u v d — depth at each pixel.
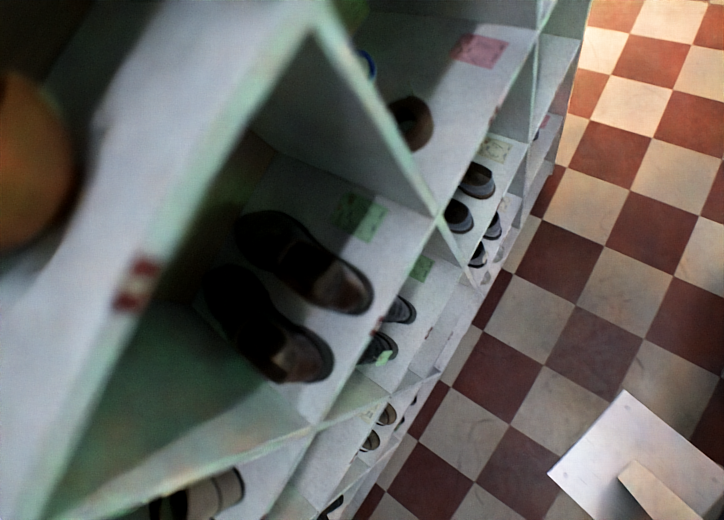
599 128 1.490
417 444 1.444
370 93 0.240
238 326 0.431
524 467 1.259
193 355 0.447
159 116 0.174
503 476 1.279
